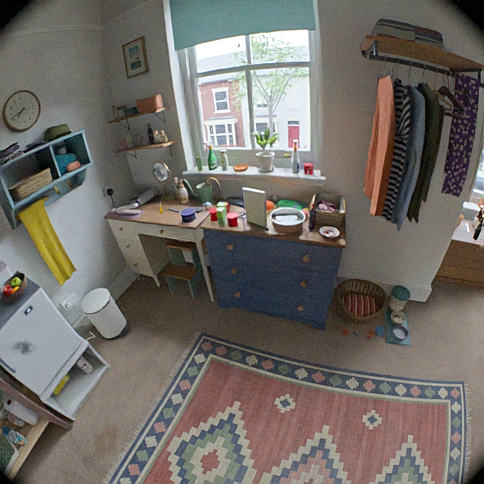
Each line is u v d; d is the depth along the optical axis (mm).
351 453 895
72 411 1097
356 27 828
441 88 665
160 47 1230
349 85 1057
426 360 1237
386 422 988
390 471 741
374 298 1770
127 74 1399
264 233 1305
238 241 1415
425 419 918
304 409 1162
